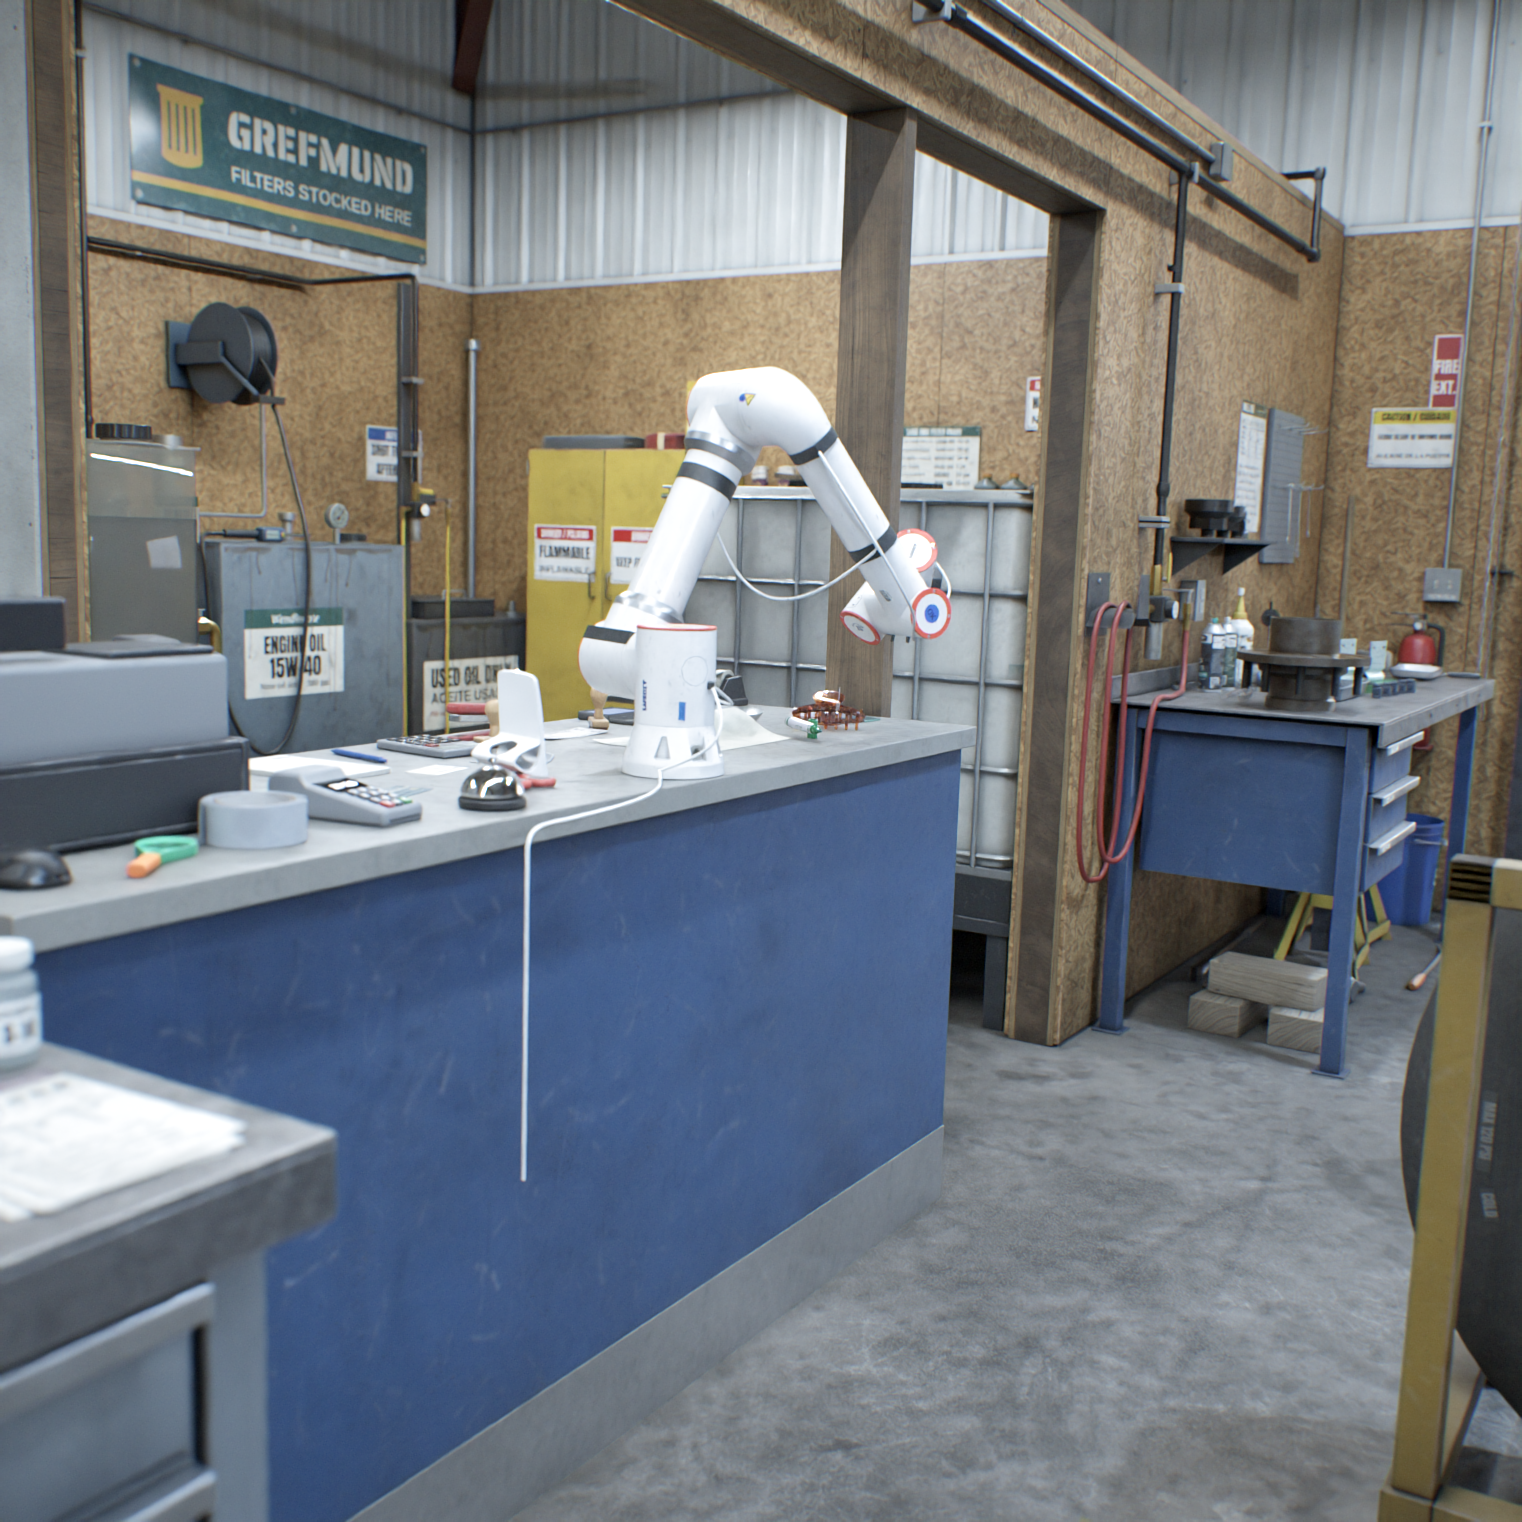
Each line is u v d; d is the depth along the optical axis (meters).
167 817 1.752
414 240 7.680
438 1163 1.951
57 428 3.202
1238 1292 2.860
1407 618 5.907
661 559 2.433
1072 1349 2.638
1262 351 5.149
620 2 2.495
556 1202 2.160
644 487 7.070
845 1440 2.351
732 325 7.289
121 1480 0.983
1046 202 3.846
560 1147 2.155
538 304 7.855
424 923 1.887
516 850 2.014
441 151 7.816
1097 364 3.965
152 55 6.425
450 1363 2.008
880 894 2.879
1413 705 4.359
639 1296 2.353
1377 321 5.855
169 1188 0.967
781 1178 2.678
